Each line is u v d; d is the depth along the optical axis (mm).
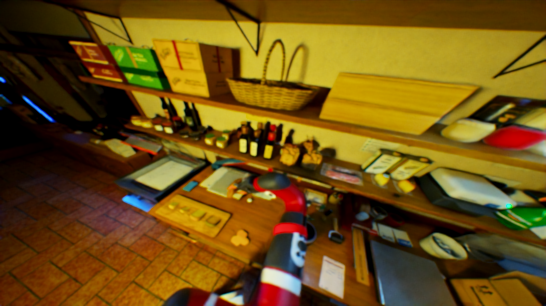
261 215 919
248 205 974
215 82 605
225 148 857
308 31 518
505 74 433
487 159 368
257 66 662
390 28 448
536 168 346
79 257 1240
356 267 666
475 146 391
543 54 388
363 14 372
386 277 644
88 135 1609
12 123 2045
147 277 1170
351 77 390
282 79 624
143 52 558
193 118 976
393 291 604
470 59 436
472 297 609
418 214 944
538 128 416
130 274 1176
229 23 584
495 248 777
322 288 640
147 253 1308
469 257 796
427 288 623
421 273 669
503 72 432
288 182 489
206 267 1259
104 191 1827
